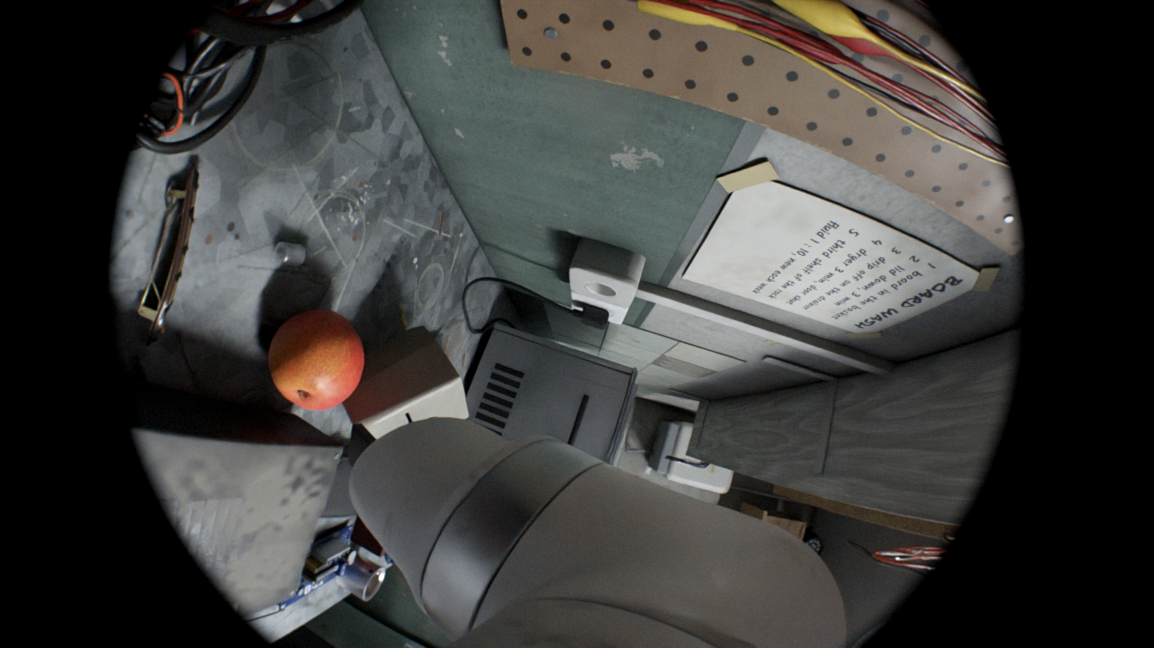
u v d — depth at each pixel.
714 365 0.740
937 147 0.127
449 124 0.295
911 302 0.272
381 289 0.335
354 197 0.260
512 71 0.220
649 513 0.077
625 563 0.060
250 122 0.149
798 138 0.173
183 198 0.123
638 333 0.704
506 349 0.663
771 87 0.153
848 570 1.123
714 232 0.312
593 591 0.051
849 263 0.269
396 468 0.100
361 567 0.348
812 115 0.155
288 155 0.185
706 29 0.139
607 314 0.494
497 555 0.069
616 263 0.400
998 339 0.229
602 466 0.099
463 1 0.174
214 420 0.136
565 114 0.245
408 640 1.323
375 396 0.276
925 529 0.545
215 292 0.158
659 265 0.414
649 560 0.060
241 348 0.186
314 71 0.177
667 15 0.117
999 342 0.227
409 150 0.308
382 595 1.490
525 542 0.071
